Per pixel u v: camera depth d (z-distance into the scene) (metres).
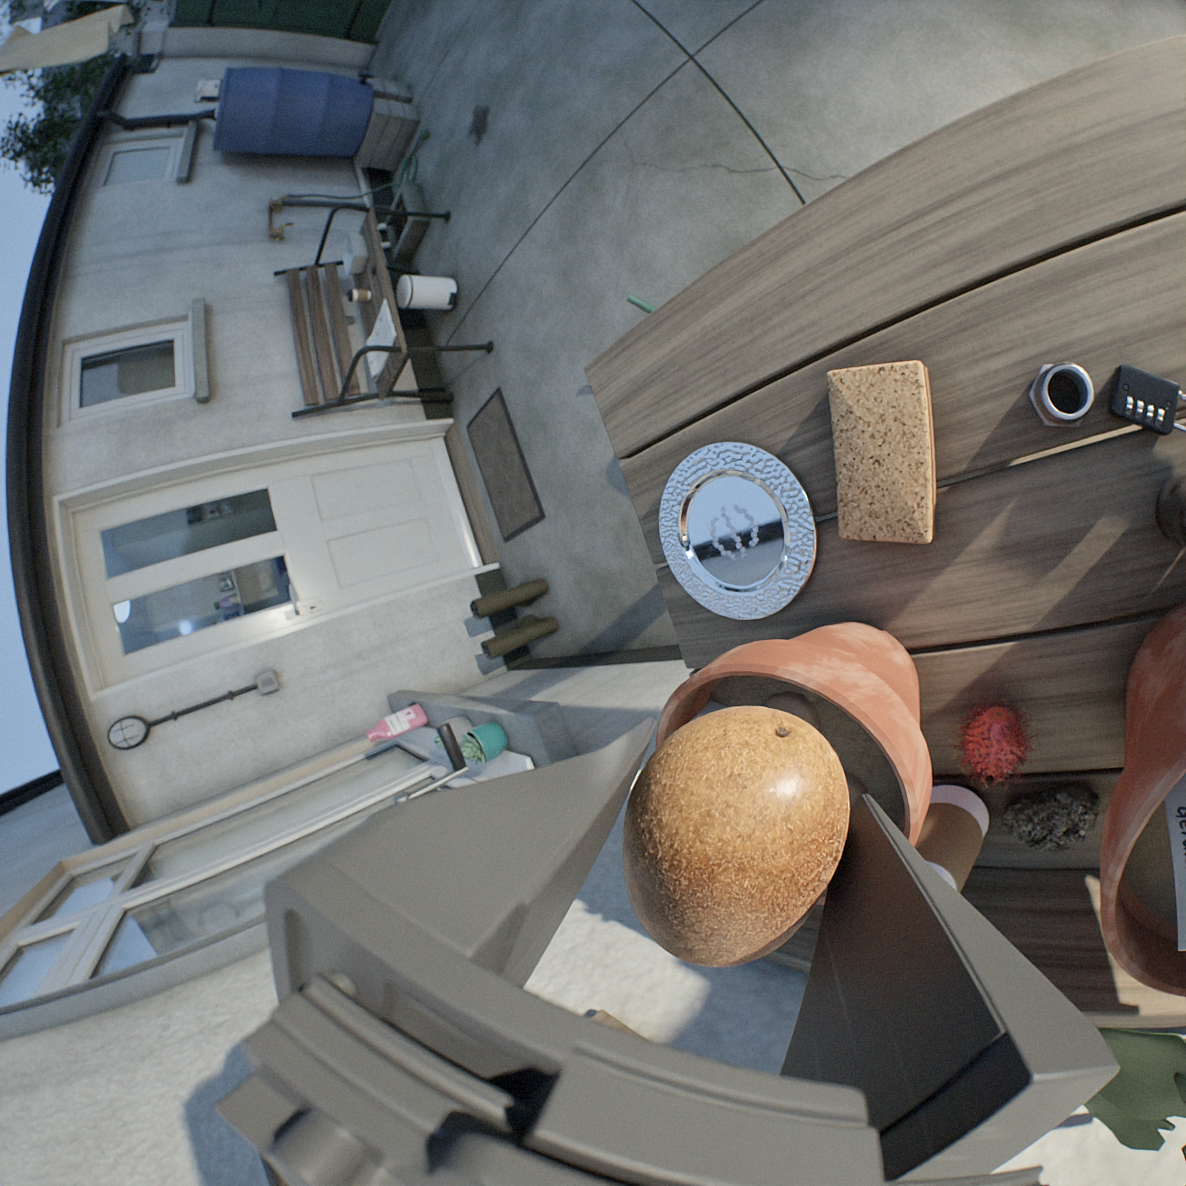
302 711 1.647
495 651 1.887
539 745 0.853
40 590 0.966
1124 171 0.072
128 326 1.281
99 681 1.191
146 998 0.287
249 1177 0.100
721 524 0.370
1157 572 0.136
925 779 0.168
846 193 0.207
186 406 1.472
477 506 2.364
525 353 1.753
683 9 0.711
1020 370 0.175
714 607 0.392
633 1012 0.279
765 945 0.077
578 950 0.373
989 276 0.169
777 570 0.341
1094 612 0.172
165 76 1.096
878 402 0.227
